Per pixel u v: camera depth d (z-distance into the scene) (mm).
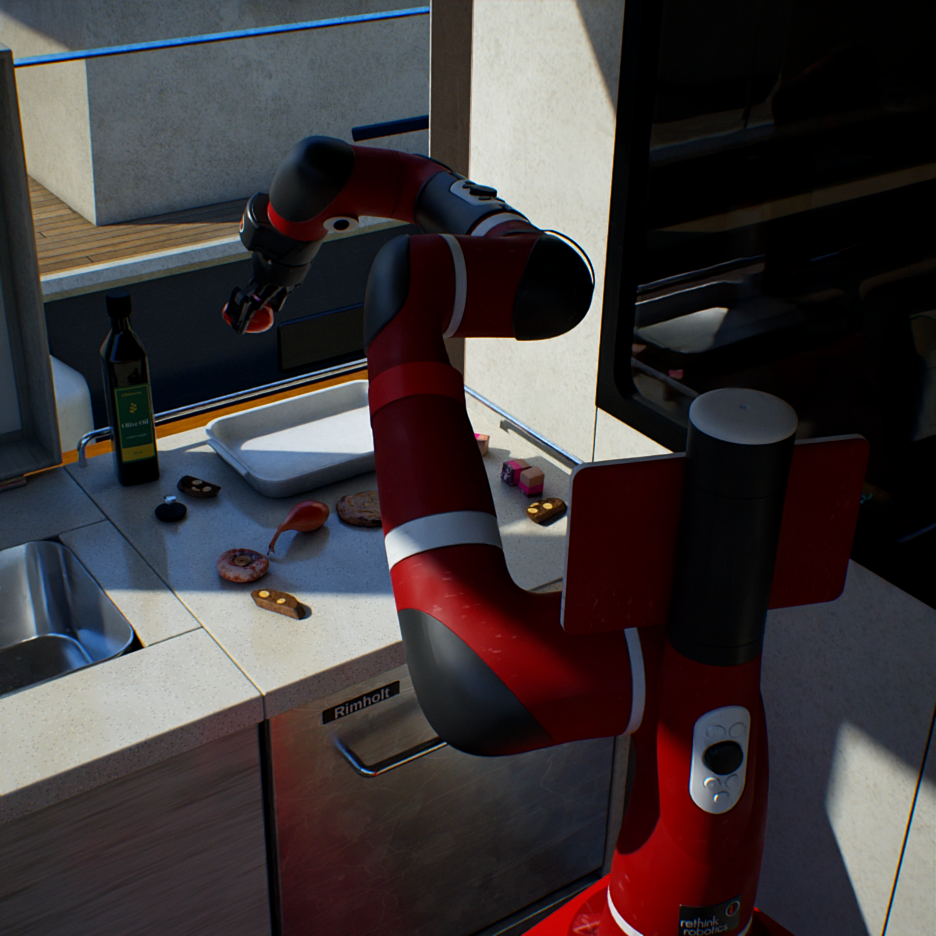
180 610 1754
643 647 1221
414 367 1305
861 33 2629
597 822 2137
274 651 1682
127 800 1586
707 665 1157
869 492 2074
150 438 1994
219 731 1597
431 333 1325
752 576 1115
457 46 2205
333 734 1731
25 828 1521
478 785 1935
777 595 1204
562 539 1907
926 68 2760
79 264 3954
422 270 1351
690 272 2660
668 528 1141
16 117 1774
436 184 1672
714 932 1269
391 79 4637
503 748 1219
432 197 1658
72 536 1900
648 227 2672
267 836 1777
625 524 1129
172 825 1642
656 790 1248
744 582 1116
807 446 1139
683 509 1121
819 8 2540
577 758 2039
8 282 1960
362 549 1880
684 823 1230
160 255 3916
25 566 1895
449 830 1941
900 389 2938
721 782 1205
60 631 1957
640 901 1278
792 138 5141
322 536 1907
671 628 1174
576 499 1112
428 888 1969
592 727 1231
